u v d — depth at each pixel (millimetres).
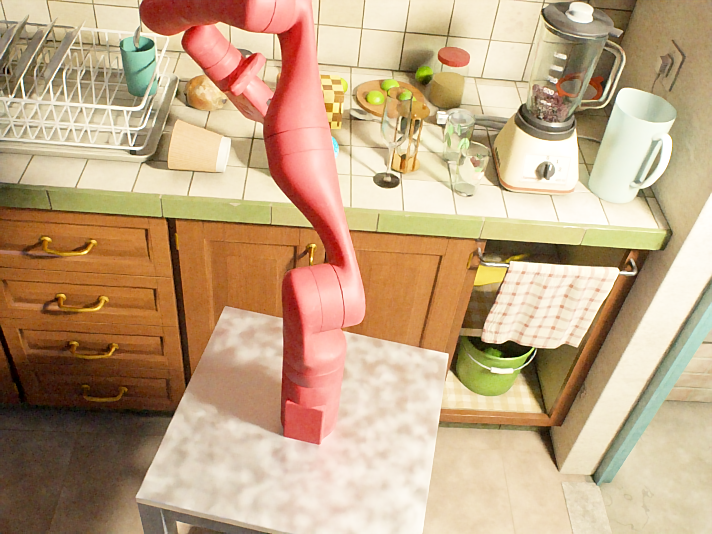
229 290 1689
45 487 1944
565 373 2013
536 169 1551
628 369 1800
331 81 1683
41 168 1491
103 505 1925
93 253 1608
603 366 1873
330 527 1062
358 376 1264
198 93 1674
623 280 1716
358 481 1120
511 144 1563
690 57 1533
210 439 1145
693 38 1526
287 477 1112
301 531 1053
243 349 1281
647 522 2055
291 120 964
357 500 1097
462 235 1550
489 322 1732
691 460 2220
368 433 1184
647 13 1750
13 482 1945
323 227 988
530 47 1898
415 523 1080
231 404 1196
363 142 1679
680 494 2131
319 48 1885
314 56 999
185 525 1909
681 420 2326
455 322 1809
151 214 1495
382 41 1874
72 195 1457
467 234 1548
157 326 1770
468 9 1819
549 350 2155
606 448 2050
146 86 1649
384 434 1185
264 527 1053
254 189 1514
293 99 972
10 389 1933
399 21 1838
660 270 1604
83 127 1562
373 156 1643
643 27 1767
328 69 1902
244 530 1075
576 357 1935
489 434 2212
